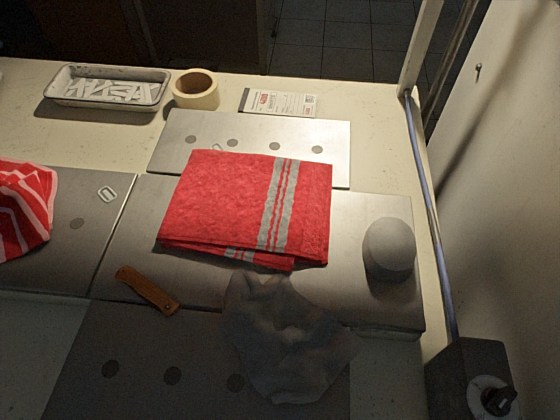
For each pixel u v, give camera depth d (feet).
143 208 2.001
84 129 2.584
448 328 1.800
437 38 8.577
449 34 8.671
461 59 8.108
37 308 1.854
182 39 7.205
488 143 2.240
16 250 1.843
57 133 2.561
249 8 6.589
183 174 2.074
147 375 1.523
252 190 2.013
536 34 1.856
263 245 1.814
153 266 1.804
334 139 2.303
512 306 1.846
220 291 1.731
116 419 1.434
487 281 2.107
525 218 1.802
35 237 1.839
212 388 1.495
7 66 2.993
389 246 1.734
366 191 2.278
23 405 1.609
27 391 1.640
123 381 1.510
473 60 2.565
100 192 2.062
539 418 1.586
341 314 1.669
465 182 2.511
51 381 1.663
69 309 1.851
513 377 1.790
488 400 1.204
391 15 9.157
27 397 1.627
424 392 1.639
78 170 2.154
